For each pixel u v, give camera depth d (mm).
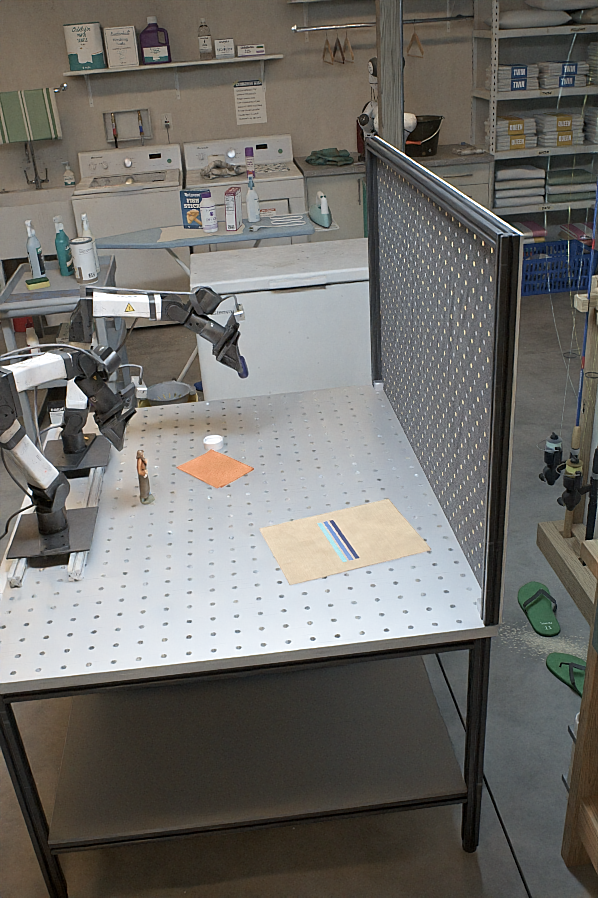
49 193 5838
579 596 2814
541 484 3568
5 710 1702
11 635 1785
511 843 2062
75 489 2330
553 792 2186
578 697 2478
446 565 1905
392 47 3675
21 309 3459
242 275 3604
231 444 2510
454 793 1943
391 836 2104
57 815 1948
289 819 1927
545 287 5904
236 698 2252
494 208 5906
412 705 2186
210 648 1709
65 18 5468
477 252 1592
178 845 2121
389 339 2587
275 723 2163
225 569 1949
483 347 1620
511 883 1966
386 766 2016
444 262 1840
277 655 1691
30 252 3833
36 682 1663
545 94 5573
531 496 3488
